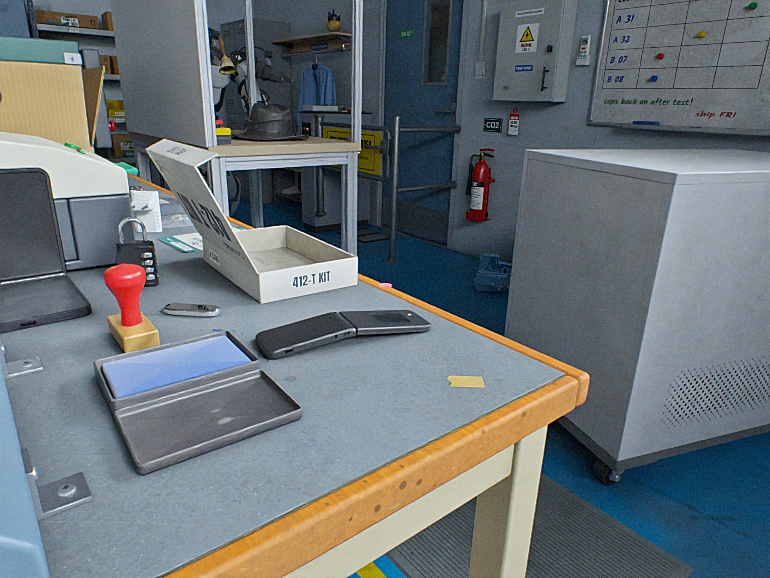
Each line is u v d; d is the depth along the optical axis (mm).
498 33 3389
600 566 1288
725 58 2435
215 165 1760
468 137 3747
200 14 1595
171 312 541
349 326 485
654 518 1450
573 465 1656
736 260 1370
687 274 1325
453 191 3952
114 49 5080
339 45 4687
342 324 488
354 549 325
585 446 1751
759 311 1470
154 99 2015
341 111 4371
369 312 532
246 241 759
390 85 4343
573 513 1454
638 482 1588
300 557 285
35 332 496
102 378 387
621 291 1401
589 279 1514
